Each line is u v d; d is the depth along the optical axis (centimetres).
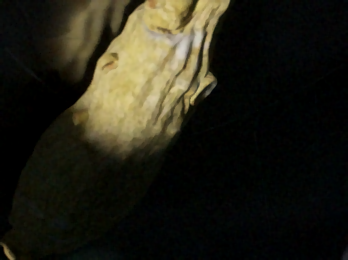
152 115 7.4
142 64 7.1
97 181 7.5
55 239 8.0
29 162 7.9
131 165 7.8
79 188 7.4
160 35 7.0
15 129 8.1
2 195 8.9
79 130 7.5
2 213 9.3
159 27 7.0
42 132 8.5
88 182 7.4
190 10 7.1
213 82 8.0
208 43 7.5
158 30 7.1
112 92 7.2
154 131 7.7
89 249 11.8
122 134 7.5
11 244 8.5
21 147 8.4
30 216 7.7
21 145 8.4
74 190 7.4
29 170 7.6
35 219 7.7
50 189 7.5
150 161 8.0
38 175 7.5
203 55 7.6
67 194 7.4
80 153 7.5
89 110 7.6
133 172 7.8
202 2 7.1
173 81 7.4
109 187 7.6
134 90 7.2
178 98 7.6
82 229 8.0
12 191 9.0
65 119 7.7
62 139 7.5
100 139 7.5
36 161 7.7
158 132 7.7
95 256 12.1
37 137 8.5
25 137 8.3
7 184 8.8
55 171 7.3
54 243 8.0
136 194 8.2
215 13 7.3
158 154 8.1
